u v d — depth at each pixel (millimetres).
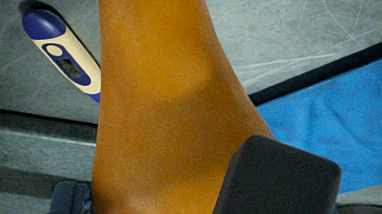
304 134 478
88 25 428
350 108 449
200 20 276
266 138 157
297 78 461
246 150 156
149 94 268
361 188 543
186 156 264
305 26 415
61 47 427
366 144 468
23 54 458
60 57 435
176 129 266
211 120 269
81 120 525
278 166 155
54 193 278
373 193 597
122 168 269
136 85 270
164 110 267
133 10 269
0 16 426
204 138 267
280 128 477
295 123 470
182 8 272
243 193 153
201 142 266
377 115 447
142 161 266
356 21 408
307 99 457
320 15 406
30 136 518
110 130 276
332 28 415
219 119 271
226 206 153
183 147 265
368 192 596
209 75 273
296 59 443
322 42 427
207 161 264
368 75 432
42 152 537
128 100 271
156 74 268
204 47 274
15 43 448
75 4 412
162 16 269
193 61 271
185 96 269
